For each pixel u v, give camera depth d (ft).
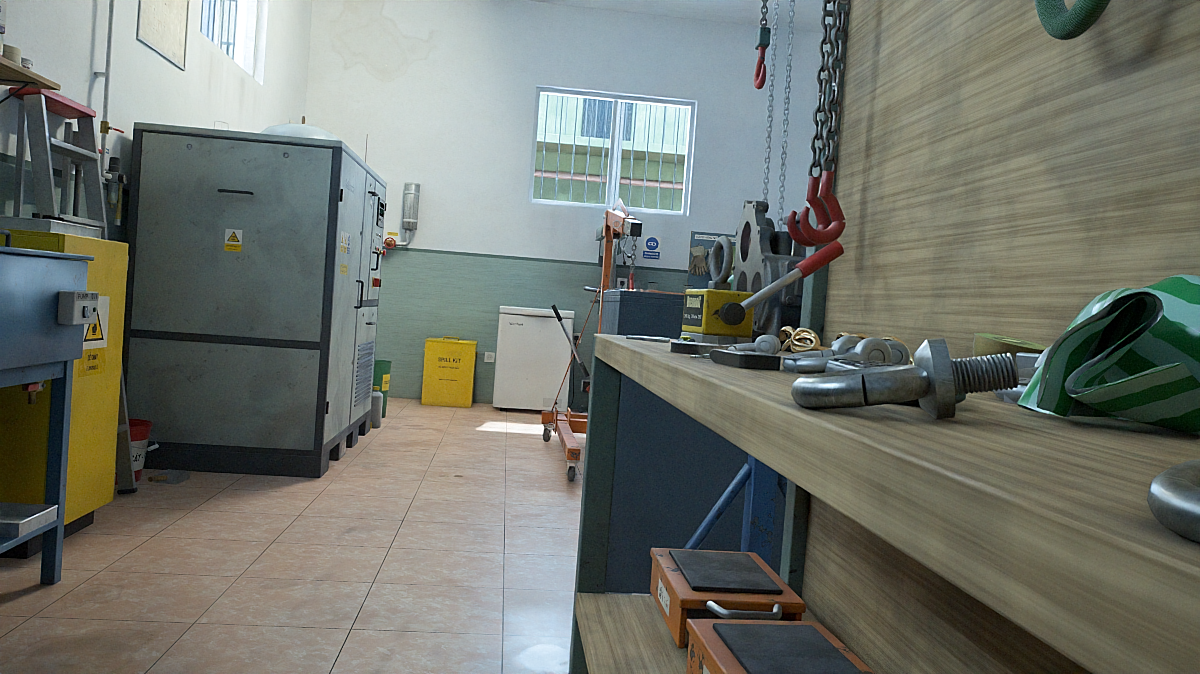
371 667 7.168
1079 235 2.382
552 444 19.215
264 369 13.936
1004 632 2.594
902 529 0.913
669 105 26.367
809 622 3.264
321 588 8.953
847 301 3.978
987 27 2.937
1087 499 0.734
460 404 24.408
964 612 2.819
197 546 10.040
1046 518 0.677
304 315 13.959
